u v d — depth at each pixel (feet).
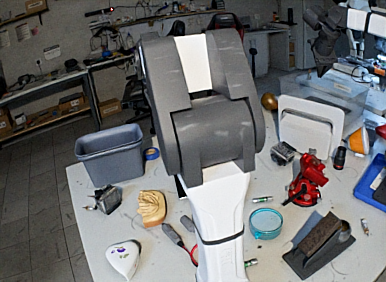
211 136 0.733
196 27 12.194
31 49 9.106
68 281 4.426
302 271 1.568
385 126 3.065
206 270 1.001
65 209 6.323
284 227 1.998
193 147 0.728
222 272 0.972
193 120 0.730
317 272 1.576
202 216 0.848
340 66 5.527
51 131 10.678
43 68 9.695
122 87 11.779
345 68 5.410
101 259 1.900
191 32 12.192
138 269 1.808
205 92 12.355
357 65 5.067
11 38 8.461
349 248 1.677
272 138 3.185
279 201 2.262
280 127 2.831
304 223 1.994
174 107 0.718
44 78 8.909
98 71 10.946
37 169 8.123
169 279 1.717
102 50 10.405
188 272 1.756
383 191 2.030
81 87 10.863
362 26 1.785
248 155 0.783
